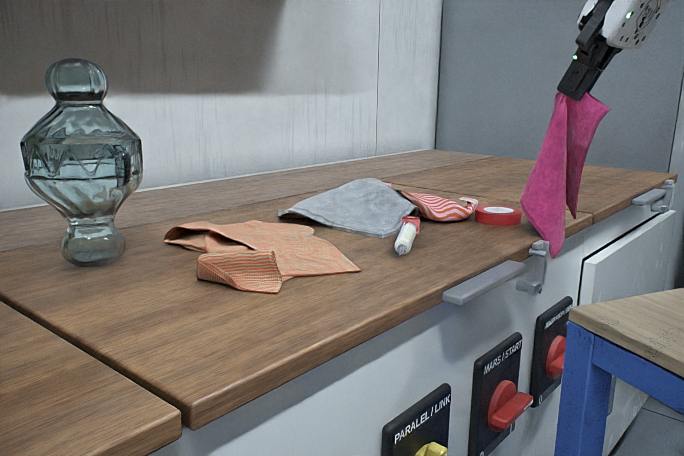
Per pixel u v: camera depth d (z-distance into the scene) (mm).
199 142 1073
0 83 813
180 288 533
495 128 1553
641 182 1133
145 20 956
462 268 601
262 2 1130
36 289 526
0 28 802
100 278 556
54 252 635
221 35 1071
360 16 1351
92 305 491
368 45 1389
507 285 697
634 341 588
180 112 1033
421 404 565
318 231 738
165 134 1017
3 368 386
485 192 1012
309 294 523
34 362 394
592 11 667
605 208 902
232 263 552
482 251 662
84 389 361
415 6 1505
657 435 1400
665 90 1286
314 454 463
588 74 690
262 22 1138
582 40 645
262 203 897
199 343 424
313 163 1312
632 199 1008
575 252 865
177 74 1016
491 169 1274
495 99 1539
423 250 662
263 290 524
